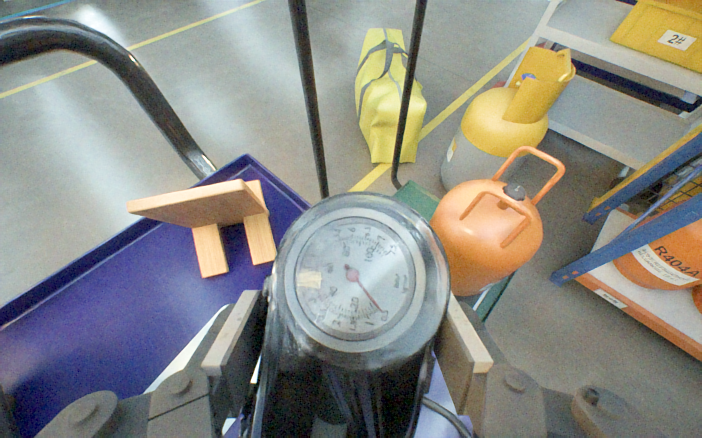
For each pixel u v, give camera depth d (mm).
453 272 687
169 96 1701
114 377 231
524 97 885
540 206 1331
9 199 1274
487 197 616
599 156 1521
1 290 1055
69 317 255
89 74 1799
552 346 1001
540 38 2210
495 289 901
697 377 960
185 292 270
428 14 2383
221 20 2231
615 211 1178
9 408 206
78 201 1278
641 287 1001
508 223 583
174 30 2126
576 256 1194
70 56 1903
